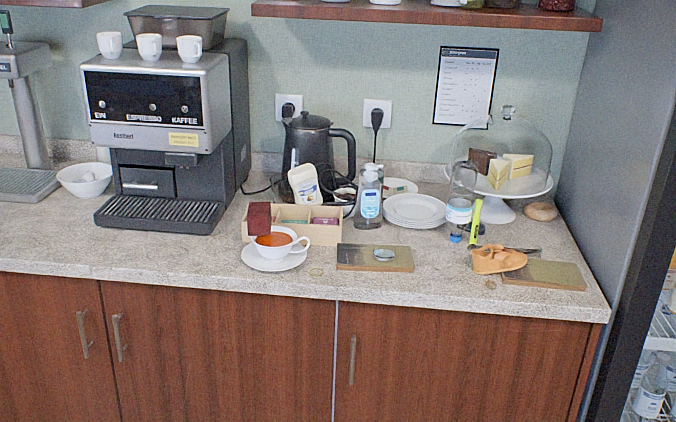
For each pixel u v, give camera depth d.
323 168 1.596
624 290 1.220
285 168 1.615
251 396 1.469
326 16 1.405
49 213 1.546
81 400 1.540
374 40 1.652
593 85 1.498
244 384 1.454
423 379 1.387
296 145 1.568
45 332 1.453
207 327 1.391
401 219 1.493
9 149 1.904
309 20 1.648
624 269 1.233
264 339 1.388
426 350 1.350
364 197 1.477
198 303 1.364
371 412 1.448
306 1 1.472
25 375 1.523
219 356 1.425
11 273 1.386
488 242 1.471
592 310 1.231
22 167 1.815
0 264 1.349
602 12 1.471
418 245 1.448
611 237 1.309
